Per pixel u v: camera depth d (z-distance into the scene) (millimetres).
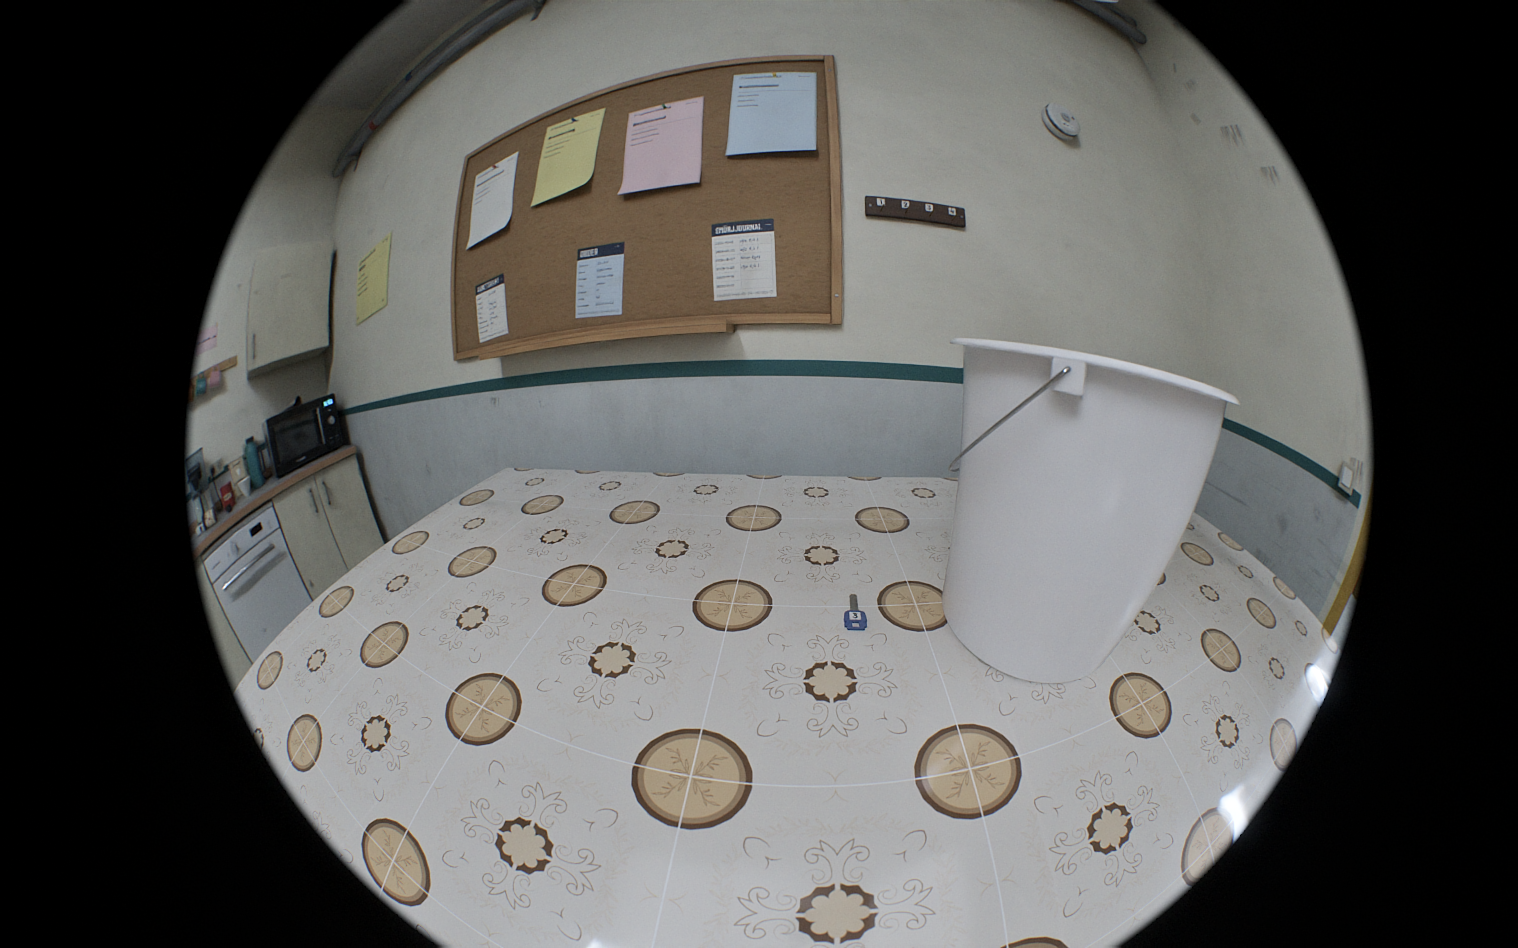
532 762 158
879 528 502
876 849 124
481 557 390
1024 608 220
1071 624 194
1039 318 657
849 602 358
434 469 947
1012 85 437
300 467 619
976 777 159
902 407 760
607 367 782
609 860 105
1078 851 70
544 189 622
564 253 683
